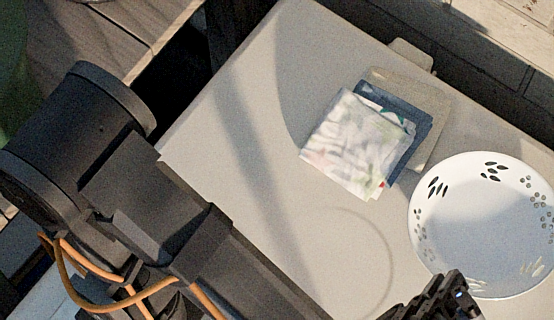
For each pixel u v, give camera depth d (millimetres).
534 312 1035
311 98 1121
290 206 1076
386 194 1081
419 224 1050
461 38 1212
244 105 1118
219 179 1087
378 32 1322
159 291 884
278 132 1107
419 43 1280
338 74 1132
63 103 622
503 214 1061
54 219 624
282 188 1083
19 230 1701
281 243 1061
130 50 1110
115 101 624
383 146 1080
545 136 1268
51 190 605
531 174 1062
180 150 1099
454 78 1294
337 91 1124
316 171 1090
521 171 1066
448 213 1061
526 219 1059
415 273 1049
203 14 1621
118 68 1102
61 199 609
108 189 620
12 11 914
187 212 642
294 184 1085
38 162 607
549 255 1035
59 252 696
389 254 1057
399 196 1080
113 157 622
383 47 1146
